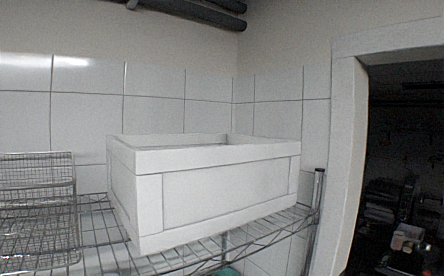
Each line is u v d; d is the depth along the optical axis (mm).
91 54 542
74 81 524
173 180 328
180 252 741
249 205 432
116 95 592
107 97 578
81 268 549
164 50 661
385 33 384
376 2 395
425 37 317
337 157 496
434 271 1052
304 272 506
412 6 331
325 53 520
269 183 464
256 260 736
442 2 280
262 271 708
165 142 617
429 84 1942
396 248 1415
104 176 586
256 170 436
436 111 2567
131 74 611
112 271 604
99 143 574
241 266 806
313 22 542
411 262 1123
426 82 1968
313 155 560
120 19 576
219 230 383
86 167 557
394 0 360
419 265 1070
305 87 578
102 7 543
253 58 750
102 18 547
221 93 795
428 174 2662
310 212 489
